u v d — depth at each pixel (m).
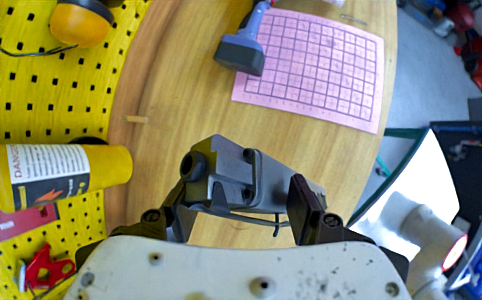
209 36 0.323
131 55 0.279
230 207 0.106
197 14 0.324
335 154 0.302
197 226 0.362
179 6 0.329
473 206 0.319
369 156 0.290
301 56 0.295
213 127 0.337
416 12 0.783
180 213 0.081
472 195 0.351
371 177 1.106
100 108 0.238
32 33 0.061
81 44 0.119
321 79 0.293
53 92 0.133
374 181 1.103
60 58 0.132
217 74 0.327
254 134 0.325
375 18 0.257
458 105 0.843
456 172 0.534
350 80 0.283
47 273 0.102
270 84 0.309
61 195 0.119
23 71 0.070
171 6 0.310
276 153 0.321
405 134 0.458
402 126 1.026
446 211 0.324
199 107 0.338
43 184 0.090
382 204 0.381
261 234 0.338
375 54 0.266
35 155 0.086
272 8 0.294
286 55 0.299
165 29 0.335
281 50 0.300
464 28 0.498
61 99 0.151
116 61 0.234
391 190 0.374
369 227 0.391
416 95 0.972
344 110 0.290
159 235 0.059
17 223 0.061
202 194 0.080
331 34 0.280
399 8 0.892
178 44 0.336
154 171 0.370
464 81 0.777
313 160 0.310
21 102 0.081
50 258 0.124
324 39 0.283
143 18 0.257
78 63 0.170
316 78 0.294
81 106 0.195
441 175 0.330
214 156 0.085
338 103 0.291
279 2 0.292
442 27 0.679
